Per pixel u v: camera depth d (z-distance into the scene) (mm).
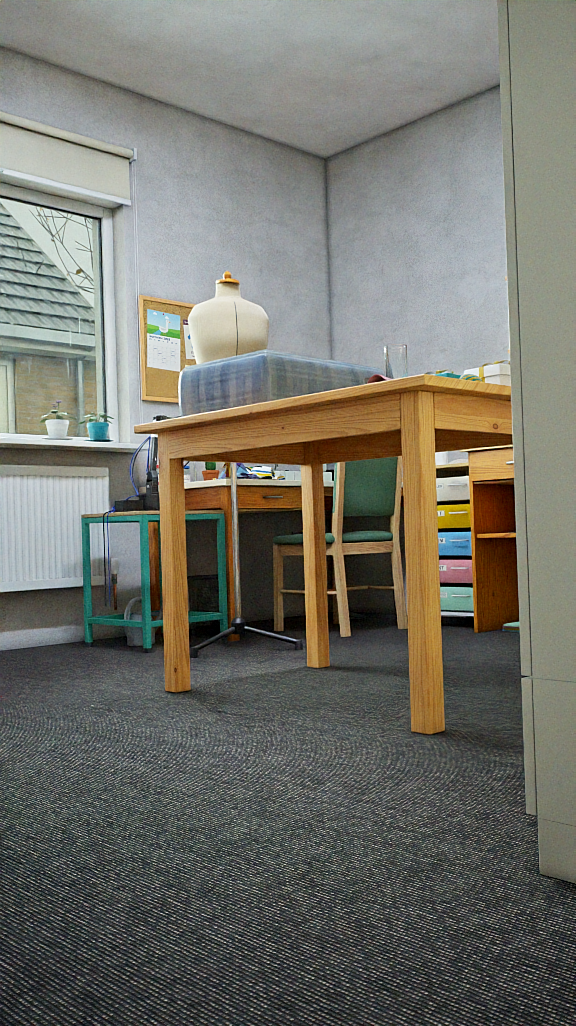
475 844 1514
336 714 2613
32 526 4397
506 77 1403
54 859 1507
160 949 1167
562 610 1345
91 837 1611
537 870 1392
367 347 5730
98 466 4766
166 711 2739
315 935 1193
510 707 2633
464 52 4682
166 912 1281
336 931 1203
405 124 5497
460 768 1990
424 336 5418
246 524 5418
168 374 5064
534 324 1373
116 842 1581
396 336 5566
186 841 1574
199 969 1110
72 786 1946
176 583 3072
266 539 5518
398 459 4745
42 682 3368
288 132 5555
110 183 4848
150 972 1107
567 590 1339
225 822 1671
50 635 4553
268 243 5608
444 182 5304
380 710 2650
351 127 5514
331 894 1326
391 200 5581
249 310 4054
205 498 4597
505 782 1871
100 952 1164
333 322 5931
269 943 1174
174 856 1503
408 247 5494
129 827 1660
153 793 1874
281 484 4654
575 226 1324
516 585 4703
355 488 4576
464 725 2416
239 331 4016
